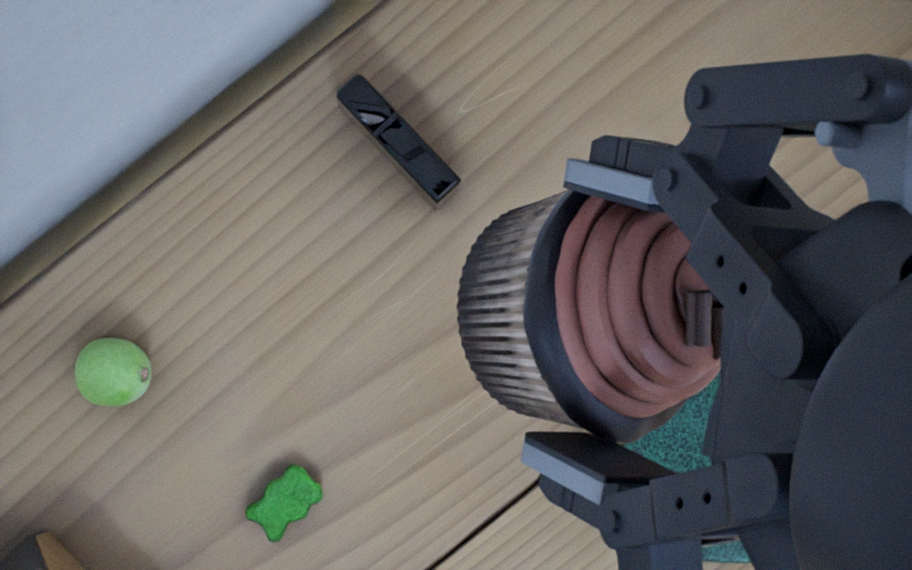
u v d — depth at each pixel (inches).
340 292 26.93
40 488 26.73
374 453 26.83
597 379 15.97
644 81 27.14
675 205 14.33
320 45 30.61
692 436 25.84
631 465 15.61
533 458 16.06
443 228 27.00
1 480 26.73
